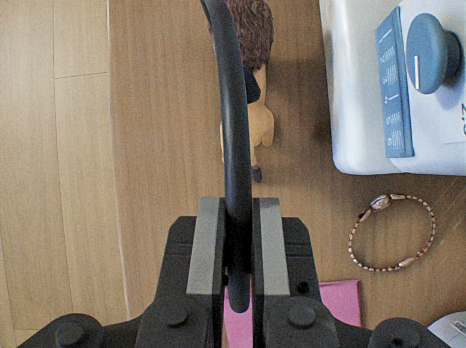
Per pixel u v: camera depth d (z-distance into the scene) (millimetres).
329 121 352
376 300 356
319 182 354
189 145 357
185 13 352
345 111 285
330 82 321
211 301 87
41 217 1120
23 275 1129
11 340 1138
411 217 352
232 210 109
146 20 354
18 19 1102
